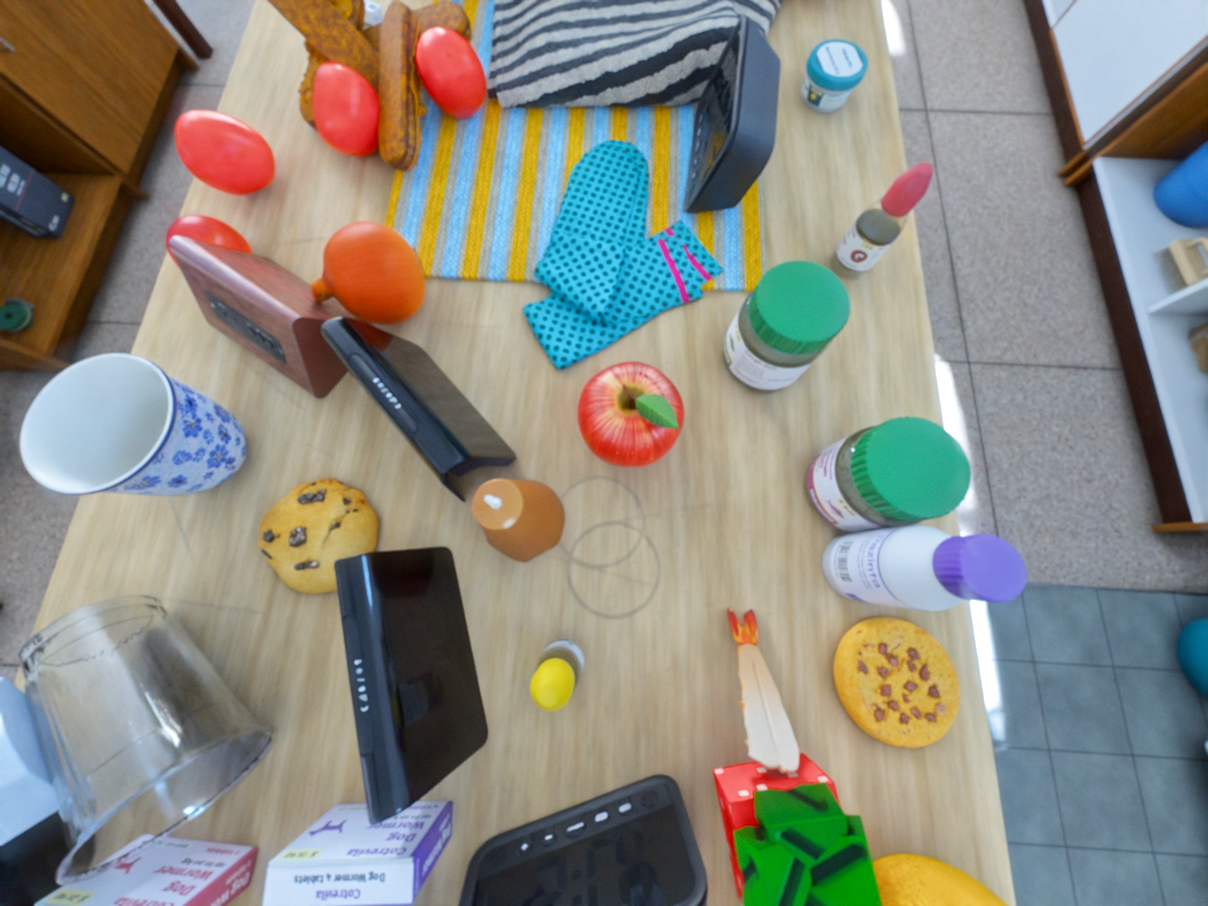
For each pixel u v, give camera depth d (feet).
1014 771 3.416
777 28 1.561
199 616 1.078
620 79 1.357
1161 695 3.542
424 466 1.169
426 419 0.934
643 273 1.273
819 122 1.453
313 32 1.284
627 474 1.160
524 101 1.404
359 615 0.829
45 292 4.193
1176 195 4.147
